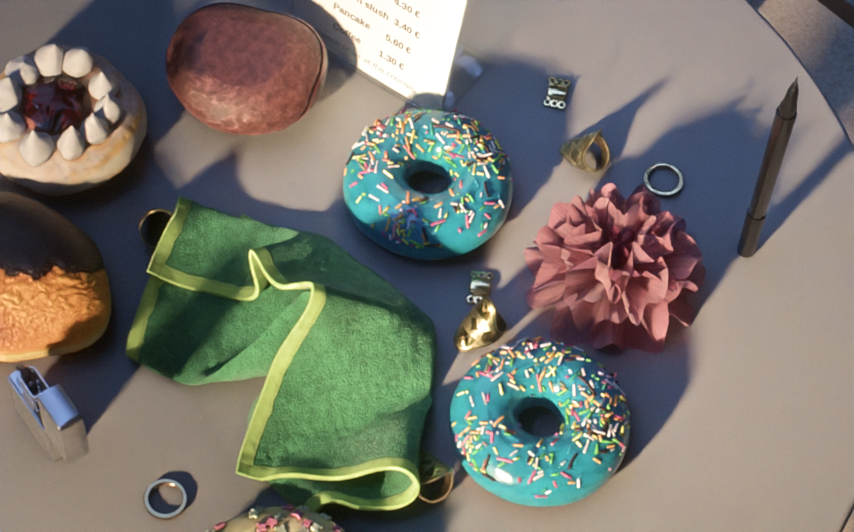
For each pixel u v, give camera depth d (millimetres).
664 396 1151
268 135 1203
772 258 1208
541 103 1243
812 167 1246
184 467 1085
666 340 1170
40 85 1153
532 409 1134
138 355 1105
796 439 1148
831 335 1187
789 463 1140
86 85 1164
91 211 1158
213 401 1108
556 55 1263
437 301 1161
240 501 1079
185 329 1118
